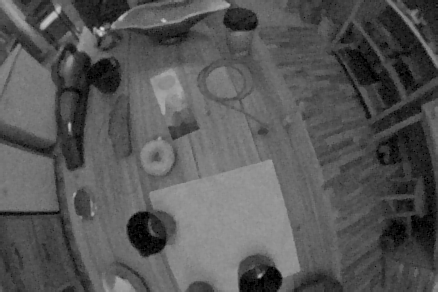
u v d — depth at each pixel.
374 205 1.084
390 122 1.228
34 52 1.310
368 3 0.839
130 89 0.452
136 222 0.329
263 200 0.388
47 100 1.072
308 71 1.334
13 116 0.633
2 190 0.466
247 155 0.410
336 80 1.323
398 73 0.742
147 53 0.481
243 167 0.404
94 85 0.381
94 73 0.404
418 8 0.346
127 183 0.397
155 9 0.420
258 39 0.488
